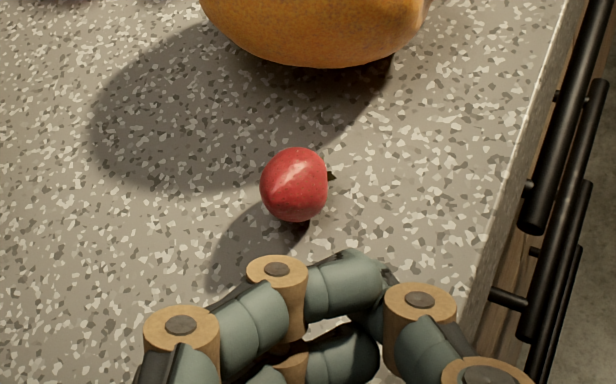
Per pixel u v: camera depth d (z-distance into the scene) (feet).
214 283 0.774
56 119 1.009
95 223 0.874
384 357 0.527
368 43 0.779
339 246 0.756
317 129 0.860
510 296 1.446
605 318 3.269
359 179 0.799
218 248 0.799
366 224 0.762
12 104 1.058
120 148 0.938
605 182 3.663
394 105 0.847
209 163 0.878
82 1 1.163
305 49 0.794
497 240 0.773
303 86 0.908
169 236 0.829
